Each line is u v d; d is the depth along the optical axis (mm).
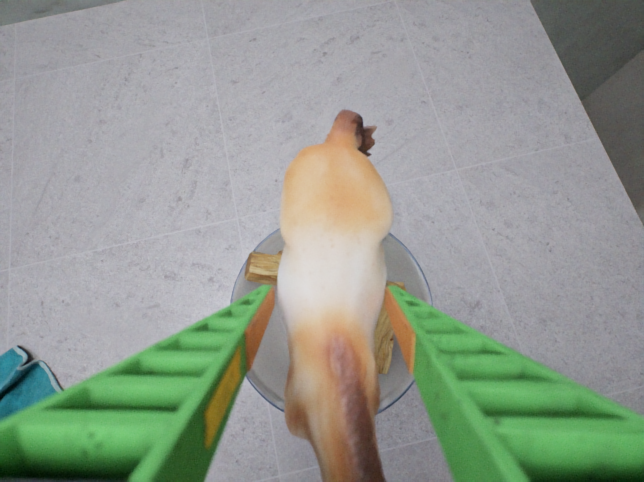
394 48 488
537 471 55
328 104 466
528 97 460
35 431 56
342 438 95
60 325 398
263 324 116
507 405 66
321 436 103
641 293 388
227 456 357
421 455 352
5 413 363
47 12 571
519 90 463
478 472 53
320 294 120
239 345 88
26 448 57
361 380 107
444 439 69
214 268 411
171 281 408
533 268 399
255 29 505
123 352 388
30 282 413
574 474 55
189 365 78
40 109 479
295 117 463
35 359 389
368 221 121
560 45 928
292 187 130
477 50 482
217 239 420
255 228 422
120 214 433
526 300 389
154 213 432
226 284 405
